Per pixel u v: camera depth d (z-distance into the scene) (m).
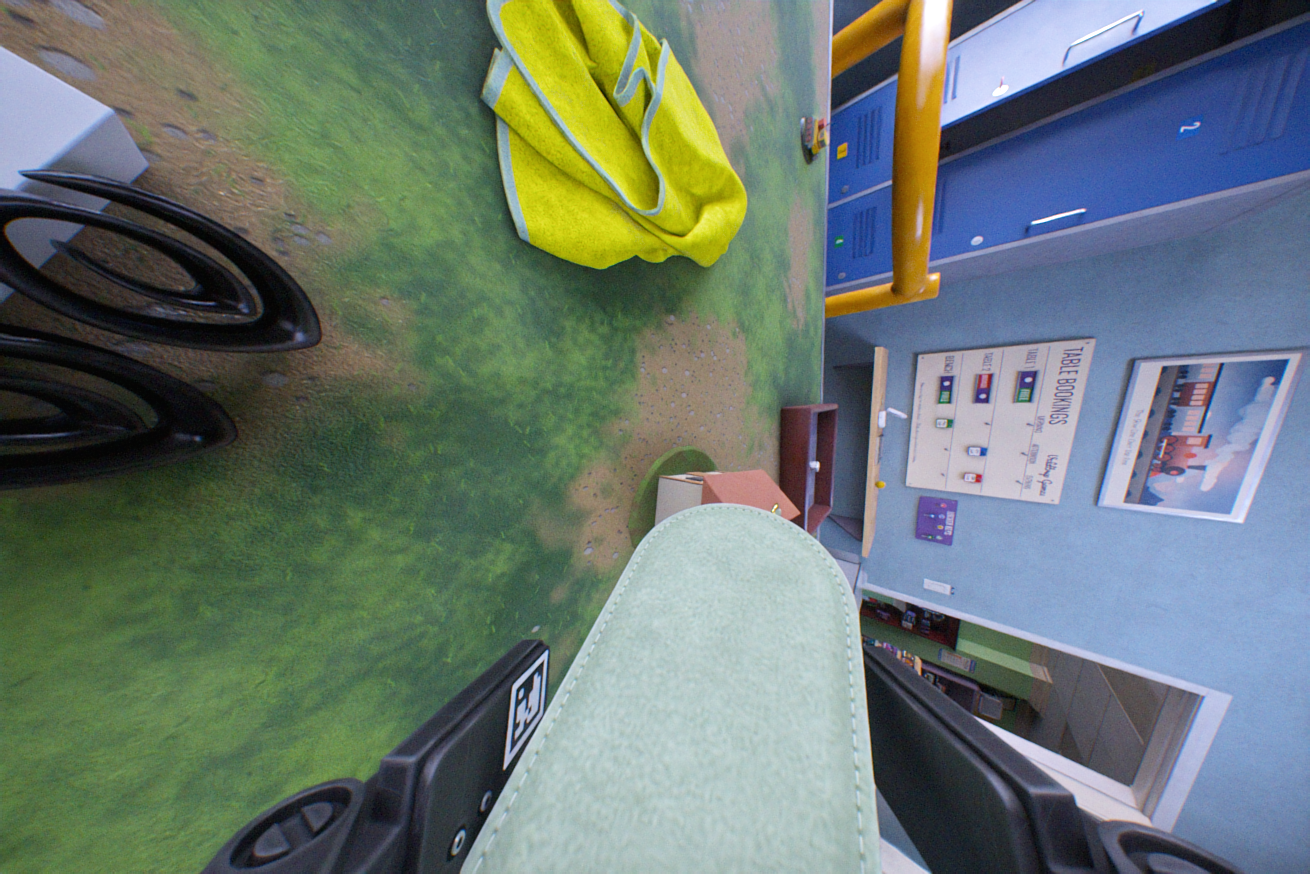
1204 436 1.128
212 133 0.086
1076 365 1.269
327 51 0.100
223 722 0.095
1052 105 1.160
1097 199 0.913
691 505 0.220
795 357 0.486
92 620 0.078
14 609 0.071
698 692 0.061
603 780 0.053
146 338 0.070
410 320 0.122
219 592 0.093
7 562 0.070
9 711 0.072
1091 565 1.392
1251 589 1.151
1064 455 1.349
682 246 0.204
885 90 1.136
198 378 0.087
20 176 0.059
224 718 0.095
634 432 0.223
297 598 0.105
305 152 0.099
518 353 0.155
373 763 0.124
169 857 0.090
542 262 0.161
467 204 0.133
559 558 0.183
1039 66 0.855
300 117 0.097
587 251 0.164
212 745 0.094
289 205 0.097
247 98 0.090
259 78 0.091
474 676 0.151
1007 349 1.380
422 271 0.123
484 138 0.136
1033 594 1.539
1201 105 0.786
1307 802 1.186
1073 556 1.420
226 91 0.087
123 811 0.084
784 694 0.060
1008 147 0.992
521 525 0.163
